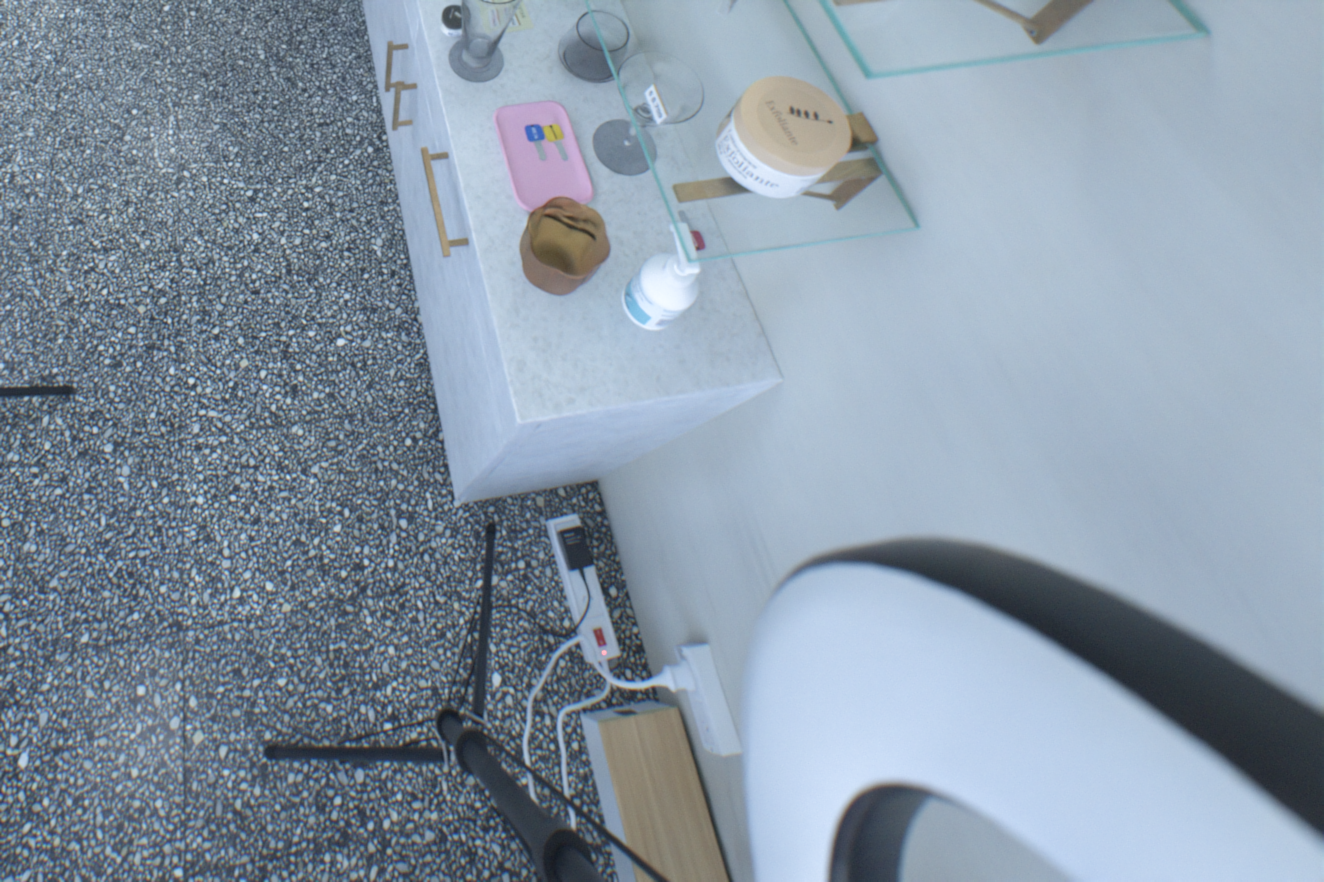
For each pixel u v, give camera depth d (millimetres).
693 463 1132
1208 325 457
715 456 1065
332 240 1843
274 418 1618
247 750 1319
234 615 1426
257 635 1409
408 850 1251
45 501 1527
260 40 2179
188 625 1416
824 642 201
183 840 1255
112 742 1323
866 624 184
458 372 1270
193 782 1295
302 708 1351
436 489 1546
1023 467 590
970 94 600
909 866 767
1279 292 422
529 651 1400
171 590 1446
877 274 721
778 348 890
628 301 907
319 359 1687
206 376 1664
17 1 2251
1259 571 445
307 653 1395
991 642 150
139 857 1244
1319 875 102
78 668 1379
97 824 1265
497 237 978
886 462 736
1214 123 443
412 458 1578
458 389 1288
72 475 1554
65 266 1800
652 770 1213
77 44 2165
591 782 1300
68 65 2124
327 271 1800
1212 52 440
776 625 225
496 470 1175
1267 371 431
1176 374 477
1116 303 508
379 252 1827
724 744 1082
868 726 187
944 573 166
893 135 683
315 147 1986
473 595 1447
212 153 1973
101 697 1357
